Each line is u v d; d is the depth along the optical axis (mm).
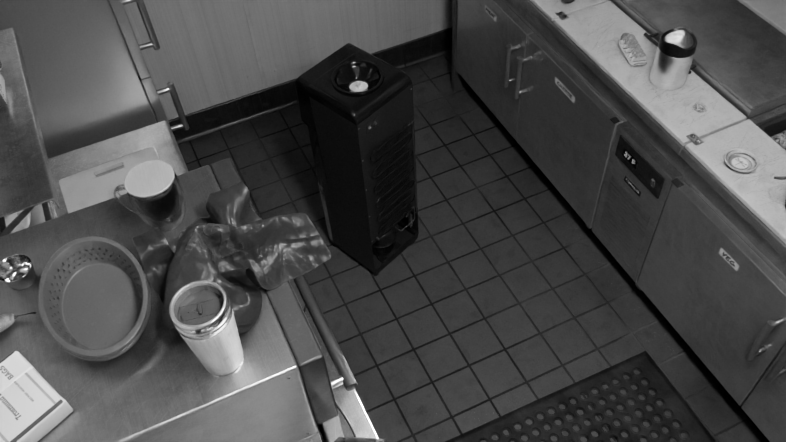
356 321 3014
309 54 3714
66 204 2267
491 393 2786
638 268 2838
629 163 2619
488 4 3163
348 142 2568
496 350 2900
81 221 1443
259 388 1214
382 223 2908
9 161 1702
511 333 2945
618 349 2877
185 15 3274
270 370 1218
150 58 3349
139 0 2258
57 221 1446
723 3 2680
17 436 1128
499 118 3485
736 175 2205
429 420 2730
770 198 2144
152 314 1299
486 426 2693
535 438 2656
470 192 3425
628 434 2649
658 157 2498
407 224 3246
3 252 1403
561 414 2708
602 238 3010
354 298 3086
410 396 2794
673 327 2756
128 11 3148
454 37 3599
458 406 2760
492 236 3256
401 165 2775
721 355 2539
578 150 2918
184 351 1248
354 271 3173
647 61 2528
